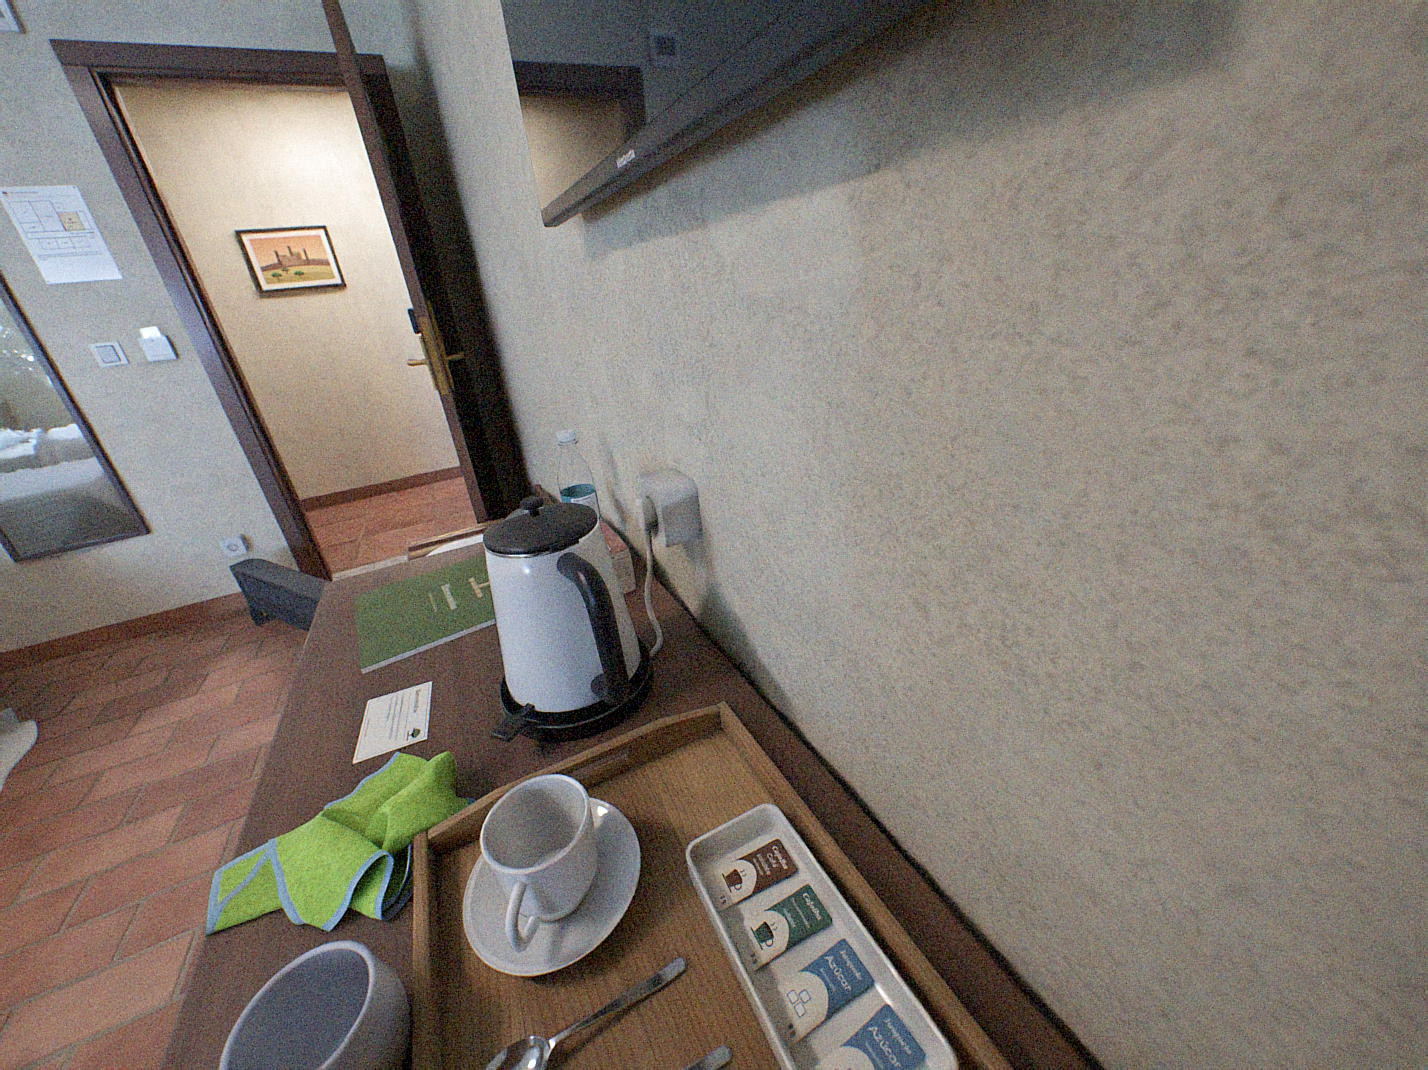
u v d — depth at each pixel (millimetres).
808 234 359
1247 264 176
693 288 526
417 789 476
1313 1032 217
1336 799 192
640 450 821
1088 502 242
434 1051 323
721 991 350
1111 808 272
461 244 2371
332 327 3463
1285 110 160
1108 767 267
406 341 3665
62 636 2267
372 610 850
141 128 2829
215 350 2161
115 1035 1018
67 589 2223
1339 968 204
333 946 333
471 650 738
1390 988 192
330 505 3795
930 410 307
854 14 215
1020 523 275
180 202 2982
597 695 554
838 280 345
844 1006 333
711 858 426
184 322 2093
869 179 302
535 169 706
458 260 2425
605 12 407
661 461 747
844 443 383
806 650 516
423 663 722
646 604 728
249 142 3019
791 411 432
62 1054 1001
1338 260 158
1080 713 273
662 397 679
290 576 2105
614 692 510
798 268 378
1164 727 238
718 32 293
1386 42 141
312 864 447
